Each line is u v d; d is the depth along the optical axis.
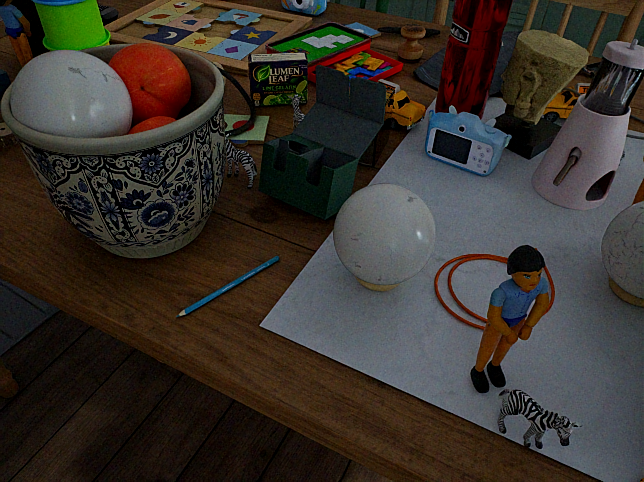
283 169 0.634
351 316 0.509
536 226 0.615
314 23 1.066
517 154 0.727
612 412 0.441
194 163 0.482
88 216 0.481
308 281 0.542
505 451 0.416
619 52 0.542
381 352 0.479
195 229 0.556
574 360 0.478
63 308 0.543
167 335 0.490
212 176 0.517
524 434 0.413
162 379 1.305
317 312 0.512
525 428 0.428
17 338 1.374
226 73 0.792
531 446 0.417
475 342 0.490
